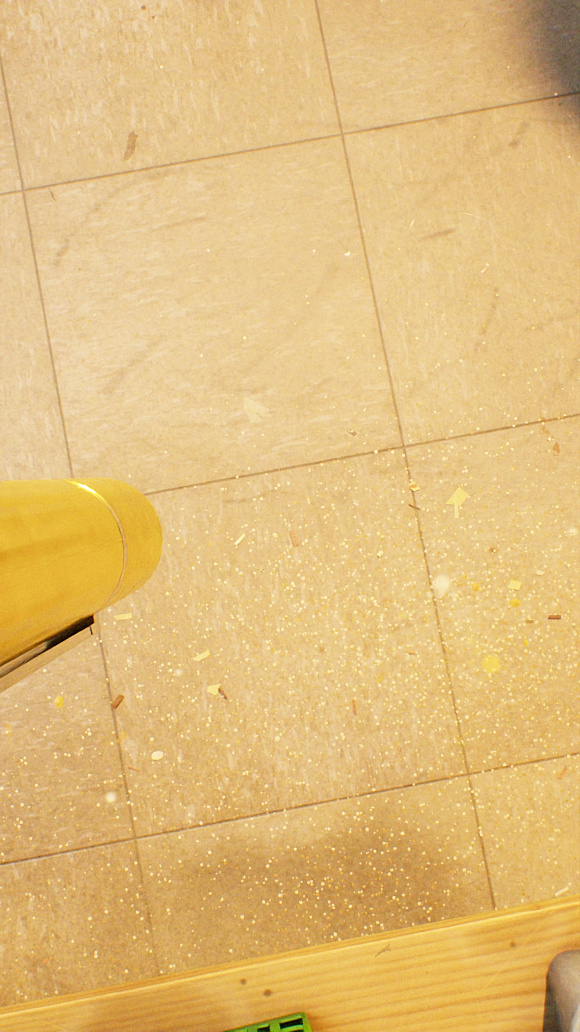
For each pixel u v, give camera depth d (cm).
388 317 98.7
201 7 100.8
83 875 94.4
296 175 99.6
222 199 99.4
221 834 94.8
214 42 100.6
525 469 97.7
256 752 95.4
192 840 94.7
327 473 97.5
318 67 100.5
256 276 98.8
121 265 98.8
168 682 95.8
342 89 100.4
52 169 99.4
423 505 97.3
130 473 97.2
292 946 94.1
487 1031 72.4
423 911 94.5
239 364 98.2
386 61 100.6
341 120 100.1
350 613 96.5
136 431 97.6
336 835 94.9
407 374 98.3
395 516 97.2
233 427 97.7
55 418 97.6
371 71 100.5
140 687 95.7
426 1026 72.4
